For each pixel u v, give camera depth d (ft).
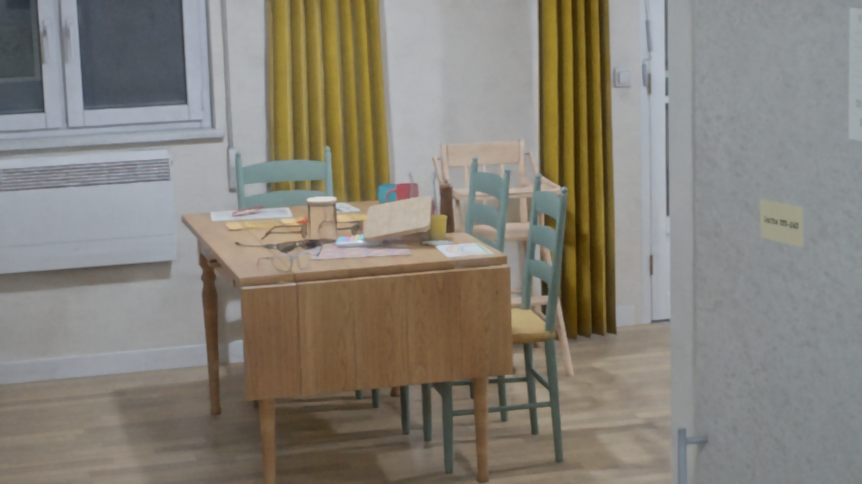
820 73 7.034
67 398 23.112
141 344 24.361
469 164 24.129
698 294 8.352
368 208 21.914
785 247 7.445
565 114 24.741
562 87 24.718
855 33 6.739
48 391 23.496
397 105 24.780
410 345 18.337
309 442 20.803
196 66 24.134
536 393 22.637
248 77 24.169
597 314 25.375
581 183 24.960
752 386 7.858
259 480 19.433
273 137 23.926
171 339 24.460
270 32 23.622
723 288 8.075
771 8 7.402
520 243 25.582
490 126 25.185
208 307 21.826
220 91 24.099
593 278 25.327
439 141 25.022
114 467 20.071
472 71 24.988
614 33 25.454
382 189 21.667
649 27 24.685
